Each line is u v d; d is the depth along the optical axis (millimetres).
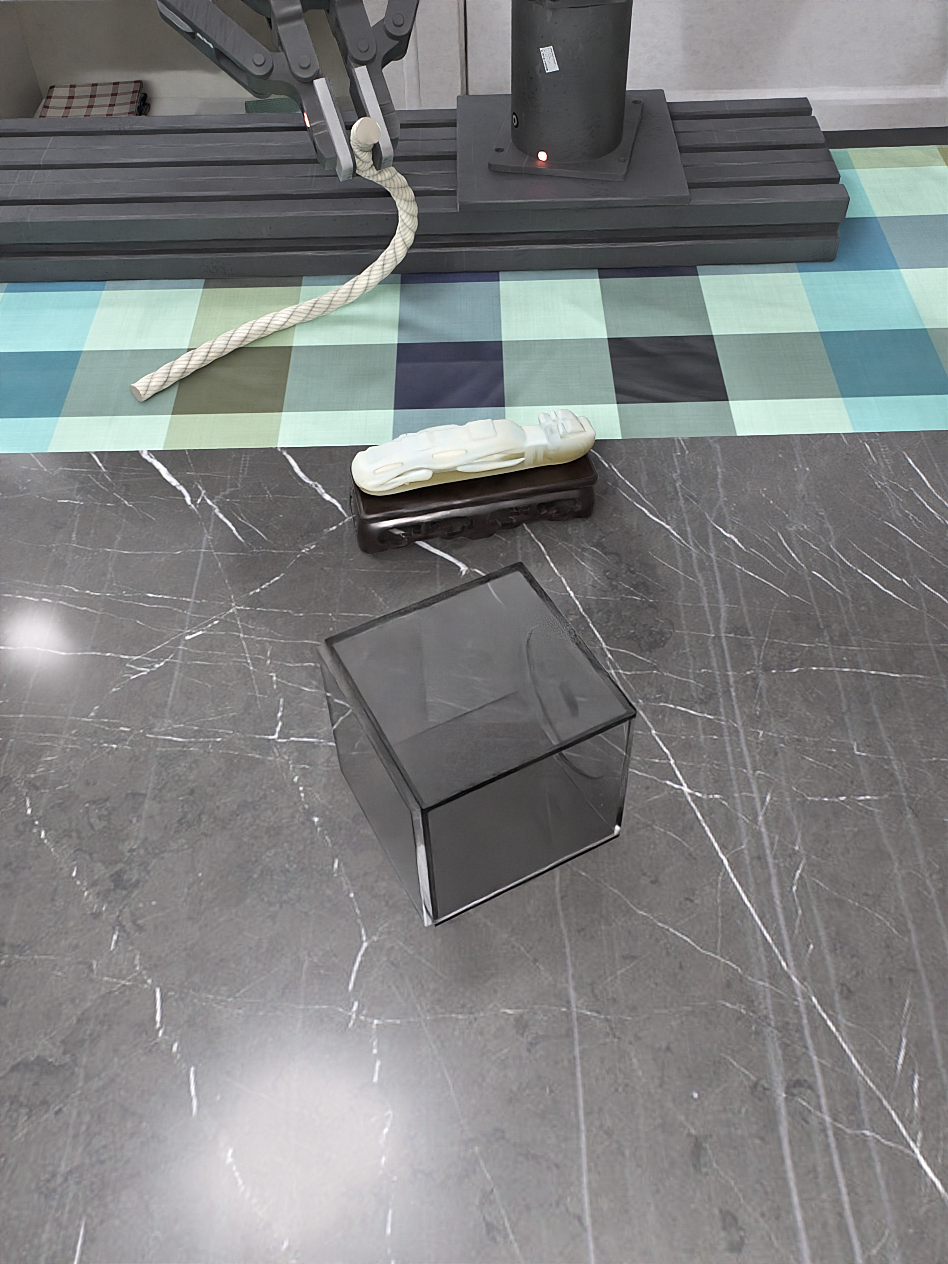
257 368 617
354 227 648
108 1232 343
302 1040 378
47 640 494
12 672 483
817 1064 369
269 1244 340
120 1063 375
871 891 408
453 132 698
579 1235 339
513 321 639
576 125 634
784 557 515
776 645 482
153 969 396
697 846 421
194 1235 342
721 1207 343
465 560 519
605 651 483
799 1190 346
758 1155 352
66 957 399
